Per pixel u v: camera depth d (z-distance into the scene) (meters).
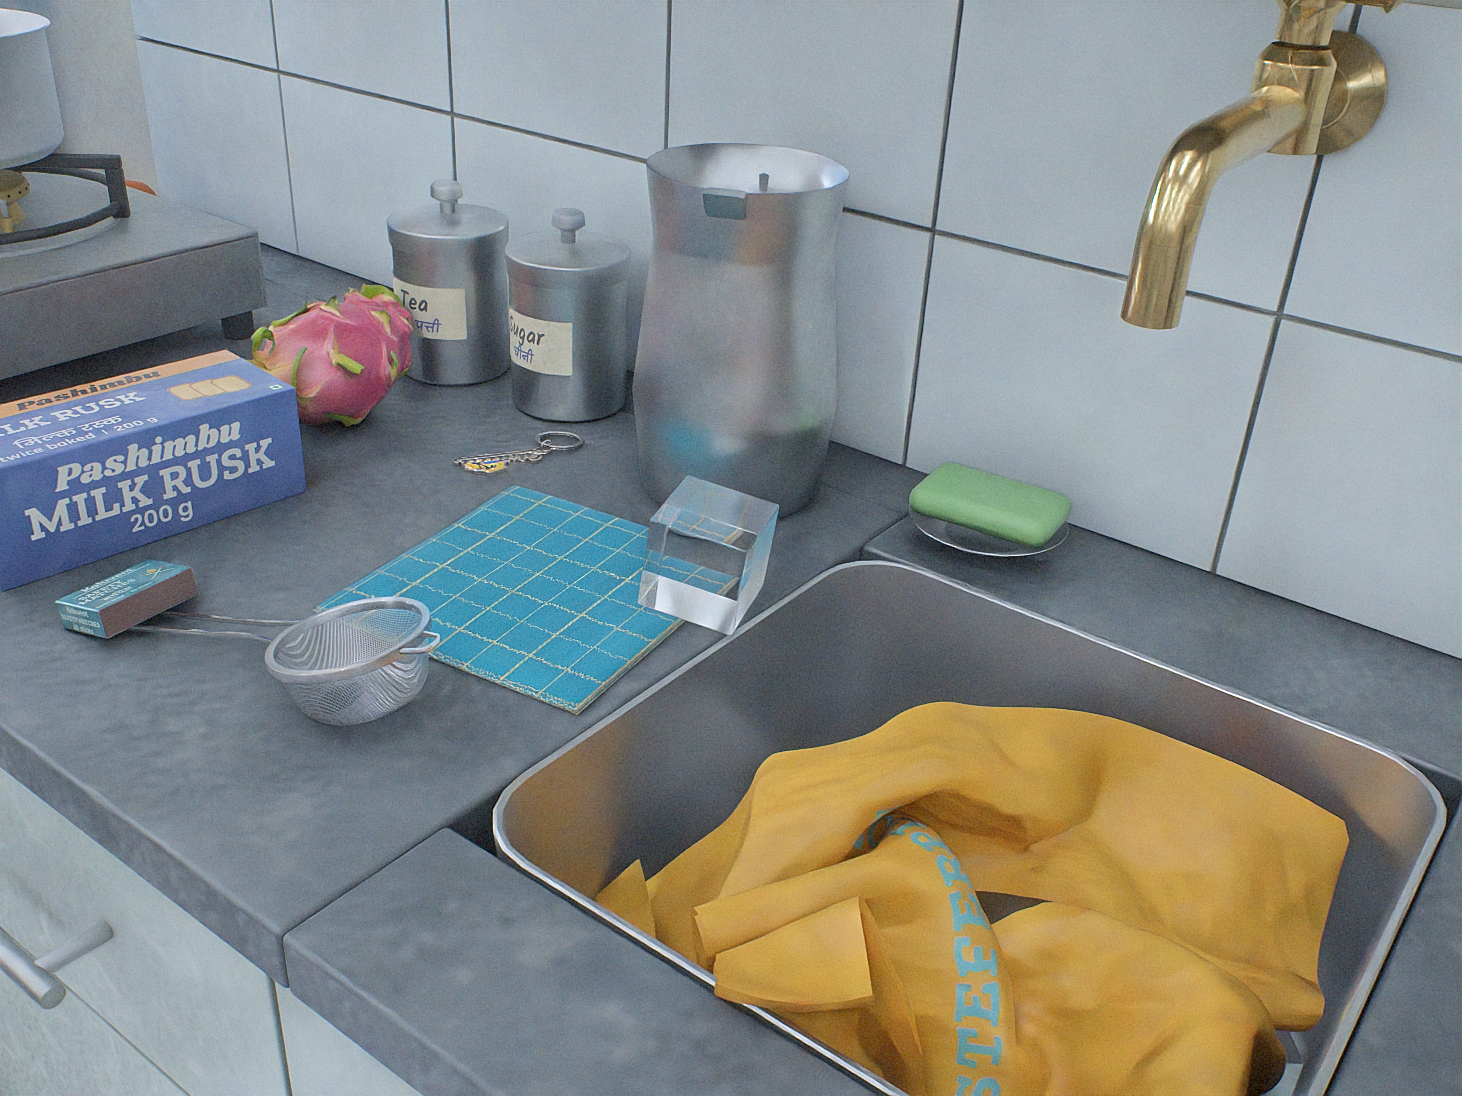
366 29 1.008
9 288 0.834
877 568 0.750
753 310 0.718
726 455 0.752
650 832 0.662
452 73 0.971
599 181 0.925
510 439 0.865
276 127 1.114
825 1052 0.456
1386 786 0.622
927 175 0.775
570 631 0.667
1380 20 0.611
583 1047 0.453
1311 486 0.707
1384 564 0.699
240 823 0.540
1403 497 0.681
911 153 0.776
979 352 0.796
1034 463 0.801
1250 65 0.651
